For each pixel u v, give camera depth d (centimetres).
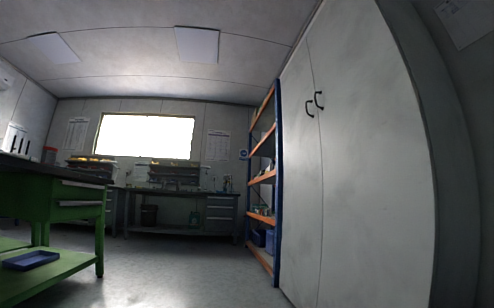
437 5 37.6
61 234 177.5
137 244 198.9
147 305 80.8
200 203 306.2
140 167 292.5
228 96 317.4
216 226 240.6
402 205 34.9
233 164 327.3
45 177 61.9
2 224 149.9
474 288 29.4
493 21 21.8
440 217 26.6
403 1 44.6
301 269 81.7
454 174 30.4
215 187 315.2
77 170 264.2
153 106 311.4
